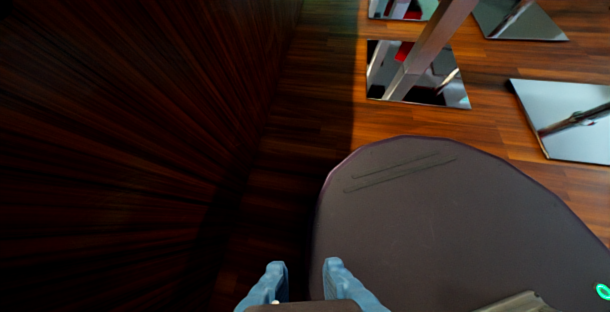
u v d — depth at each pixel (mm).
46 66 141
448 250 277
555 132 619
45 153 147
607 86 697
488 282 257
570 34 863
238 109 470
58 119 151
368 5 1053
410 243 284
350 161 353
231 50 397
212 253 442
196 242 370
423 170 337
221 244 484
